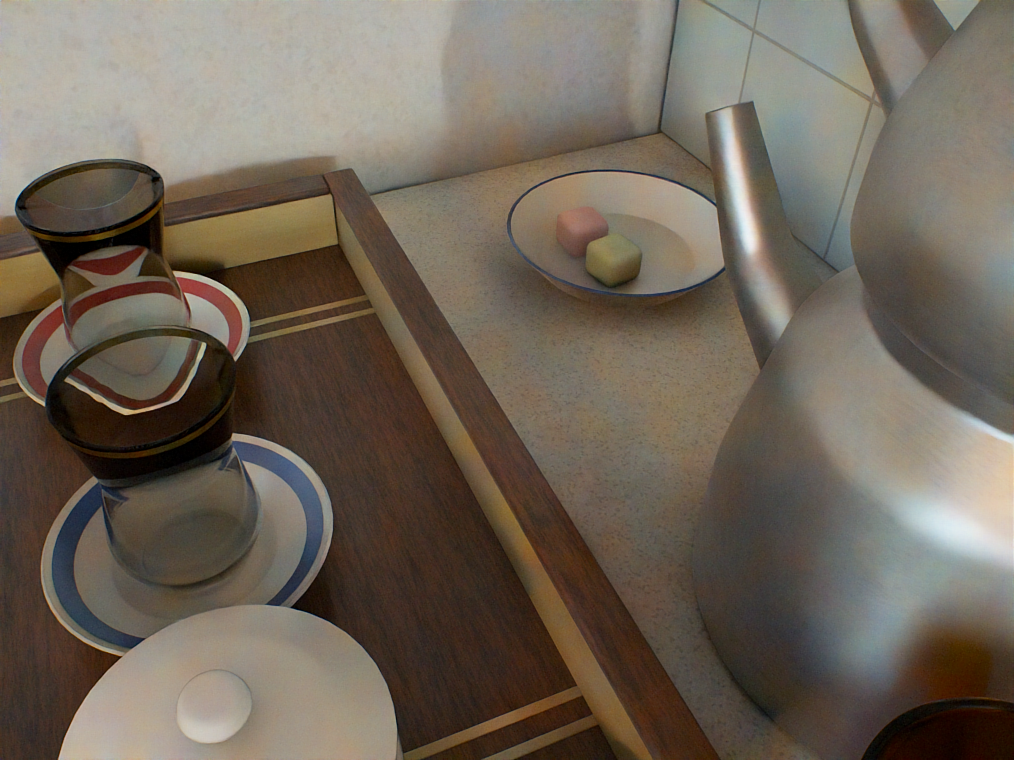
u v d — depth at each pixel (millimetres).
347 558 368
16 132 472
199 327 458
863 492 260
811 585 283
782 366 300
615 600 310
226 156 531
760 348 360
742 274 359
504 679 330
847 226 515
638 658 294
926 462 249
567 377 460
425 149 587
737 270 360
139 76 482
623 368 466
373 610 350
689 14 590
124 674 255
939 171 222
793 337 302
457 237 550
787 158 545
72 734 245
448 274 522
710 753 271
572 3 568
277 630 265
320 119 543
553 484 407
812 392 280
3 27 439
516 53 573
